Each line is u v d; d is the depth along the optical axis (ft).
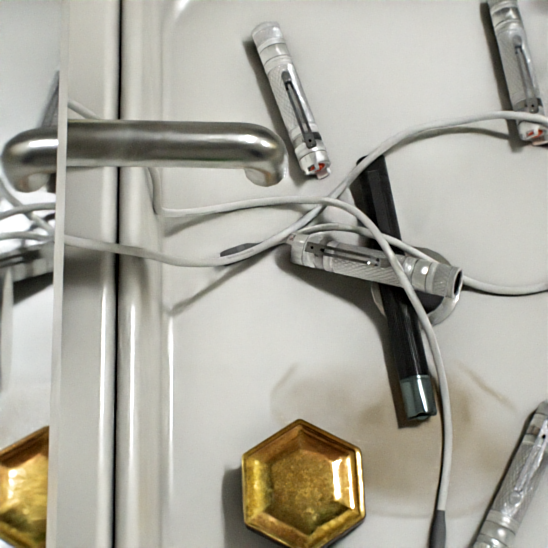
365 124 2.853
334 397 2.669
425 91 2.875
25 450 1.080
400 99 2.870
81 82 2.441
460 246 2.764
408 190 2.805
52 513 1.229
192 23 2.934
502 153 2.828
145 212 2.432
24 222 1.101
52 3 1.272
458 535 2.581
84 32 2.473
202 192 2.810
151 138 2.042
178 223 2.789
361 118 2.858
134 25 2.479
